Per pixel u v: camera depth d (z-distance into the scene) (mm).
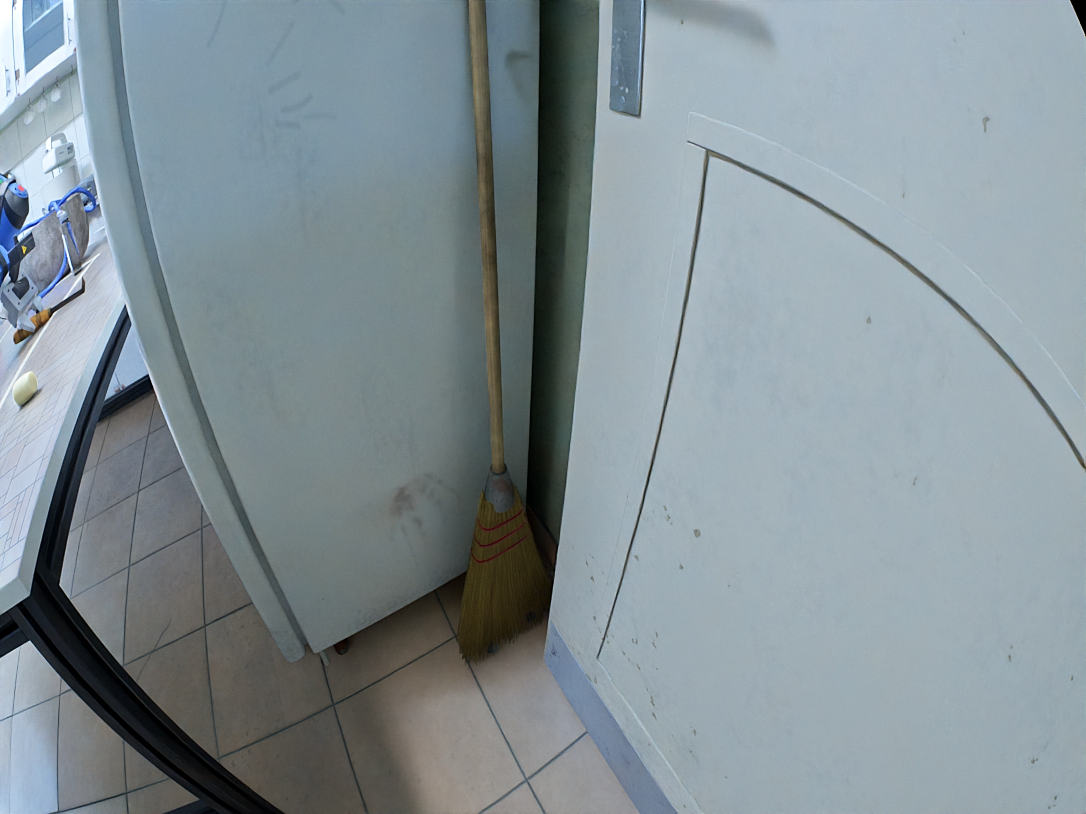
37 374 404
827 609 282
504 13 463
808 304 248
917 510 191
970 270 119
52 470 276
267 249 465
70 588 975
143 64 271
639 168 354
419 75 459
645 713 599
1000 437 118
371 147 476
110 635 899
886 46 122
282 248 476
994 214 92
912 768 191
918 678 193
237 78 348
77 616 275
